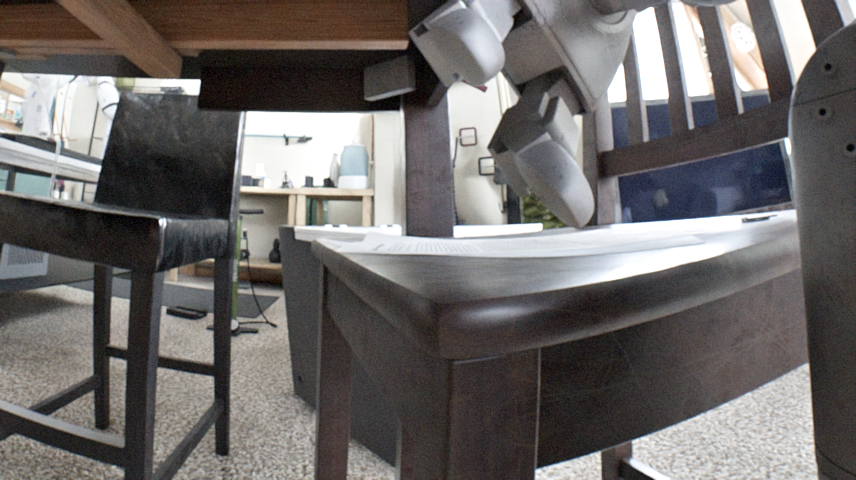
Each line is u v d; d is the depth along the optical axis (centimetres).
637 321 13.3
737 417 66.1
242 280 350.3
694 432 66.2
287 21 48.0
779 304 15.2
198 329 187.8
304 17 48.0
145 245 57.1
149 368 50.9
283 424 97.3
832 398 6.6
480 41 11.3
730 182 168.3
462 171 263.8
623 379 13.6
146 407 48.1
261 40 47.3
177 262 63.2
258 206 378.6
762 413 63.7
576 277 14.7
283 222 370.5
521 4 18.4
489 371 12.9
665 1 15.1
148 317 53.8
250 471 72.5
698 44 236.6
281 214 373.7
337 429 39.2
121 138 107.7
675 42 49.0
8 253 142.5
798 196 10.7
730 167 171.3
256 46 48.7
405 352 18.6
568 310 13.0
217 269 93.2
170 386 115.7
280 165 392.8
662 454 61.8
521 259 24.5
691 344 14.3
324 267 47.2
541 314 12.9
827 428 6.4
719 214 163.6
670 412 12.9
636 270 14.7
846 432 5.8
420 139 61.7
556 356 14.0
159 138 108.1
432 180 59.1
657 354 14.1
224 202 97.5
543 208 177.0
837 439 5.9
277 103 69.0
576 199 10.9
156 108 113.3
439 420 12.6
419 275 18.9
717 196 167.3
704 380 13.5
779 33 32.8
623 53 18.8
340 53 65.1
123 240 57.5
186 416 96.3
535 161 13.0
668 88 48.8
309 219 327.5
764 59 34.3
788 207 154.9
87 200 393.1
